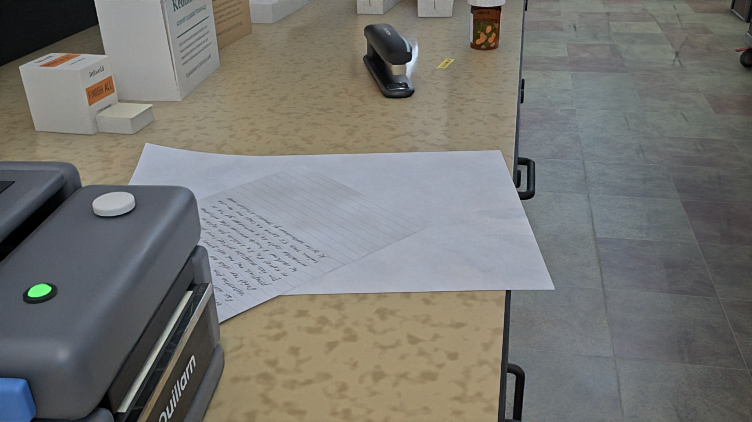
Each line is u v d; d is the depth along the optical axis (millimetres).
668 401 1617
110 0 703
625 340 1815
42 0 946
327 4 1163
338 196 533
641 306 1943
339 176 566
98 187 307
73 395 215
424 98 732
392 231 483
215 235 484
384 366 362
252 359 369
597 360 1749
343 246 467
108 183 567
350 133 650
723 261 2135
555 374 1708
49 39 965
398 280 431
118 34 719
